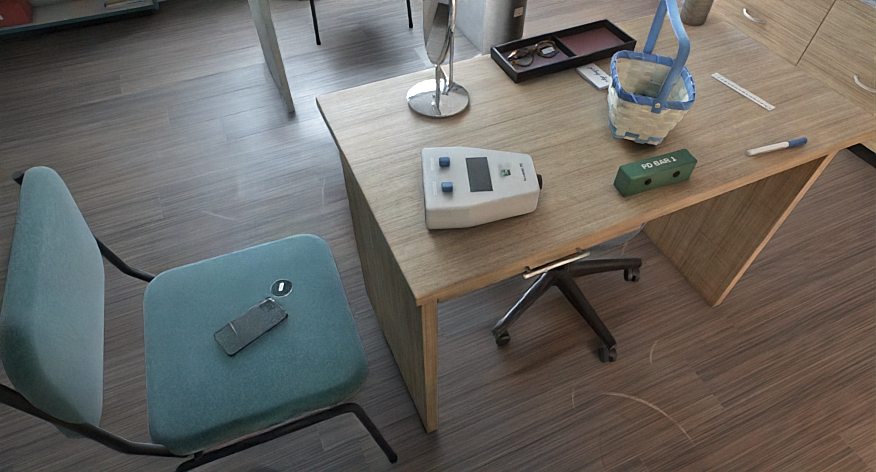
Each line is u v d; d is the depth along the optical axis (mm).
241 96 2440
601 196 992
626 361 1605
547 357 1613
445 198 910
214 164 2149
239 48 2698
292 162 2158
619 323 1689
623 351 1627
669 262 1844
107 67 2585
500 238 926
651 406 1516
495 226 944
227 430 1022
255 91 2465
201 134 2268
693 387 1553
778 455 1432
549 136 1101
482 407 1513
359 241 1475
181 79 2524
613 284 1784
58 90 2463
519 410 1508
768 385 1558
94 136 2257
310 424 1088
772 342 1648
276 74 2294
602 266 1705
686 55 895
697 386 1555
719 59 1288
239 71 2568
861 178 2115
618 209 971
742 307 1729
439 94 1160
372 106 1162
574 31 1336
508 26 2108
